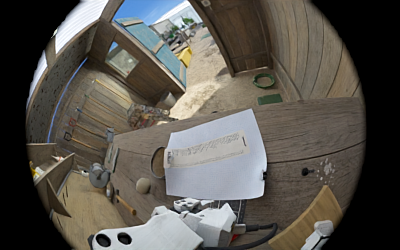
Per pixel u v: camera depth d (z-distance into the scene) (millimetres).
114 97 1672
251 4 408
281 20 284
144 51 1165
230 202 178
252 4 403
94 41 712
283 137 172
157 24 6114
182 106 1897
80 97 993
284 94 918
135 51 1182
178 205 82
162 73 1670
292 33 278
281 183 139
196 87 1914
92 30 476
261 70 1231
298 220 69
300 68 421
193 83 2037
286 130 172
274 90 1016
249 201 160
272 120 200
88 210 221
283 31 370
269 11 326
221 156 236
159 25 6363
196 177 248
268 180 158
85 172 612
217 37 923
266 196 145
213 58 2090
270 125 199
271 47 813
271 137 189
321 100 120
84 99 1052
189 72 2379
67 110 760
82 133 1055
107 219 266
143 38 1130
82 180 481
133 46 1035
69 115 807
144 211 294
